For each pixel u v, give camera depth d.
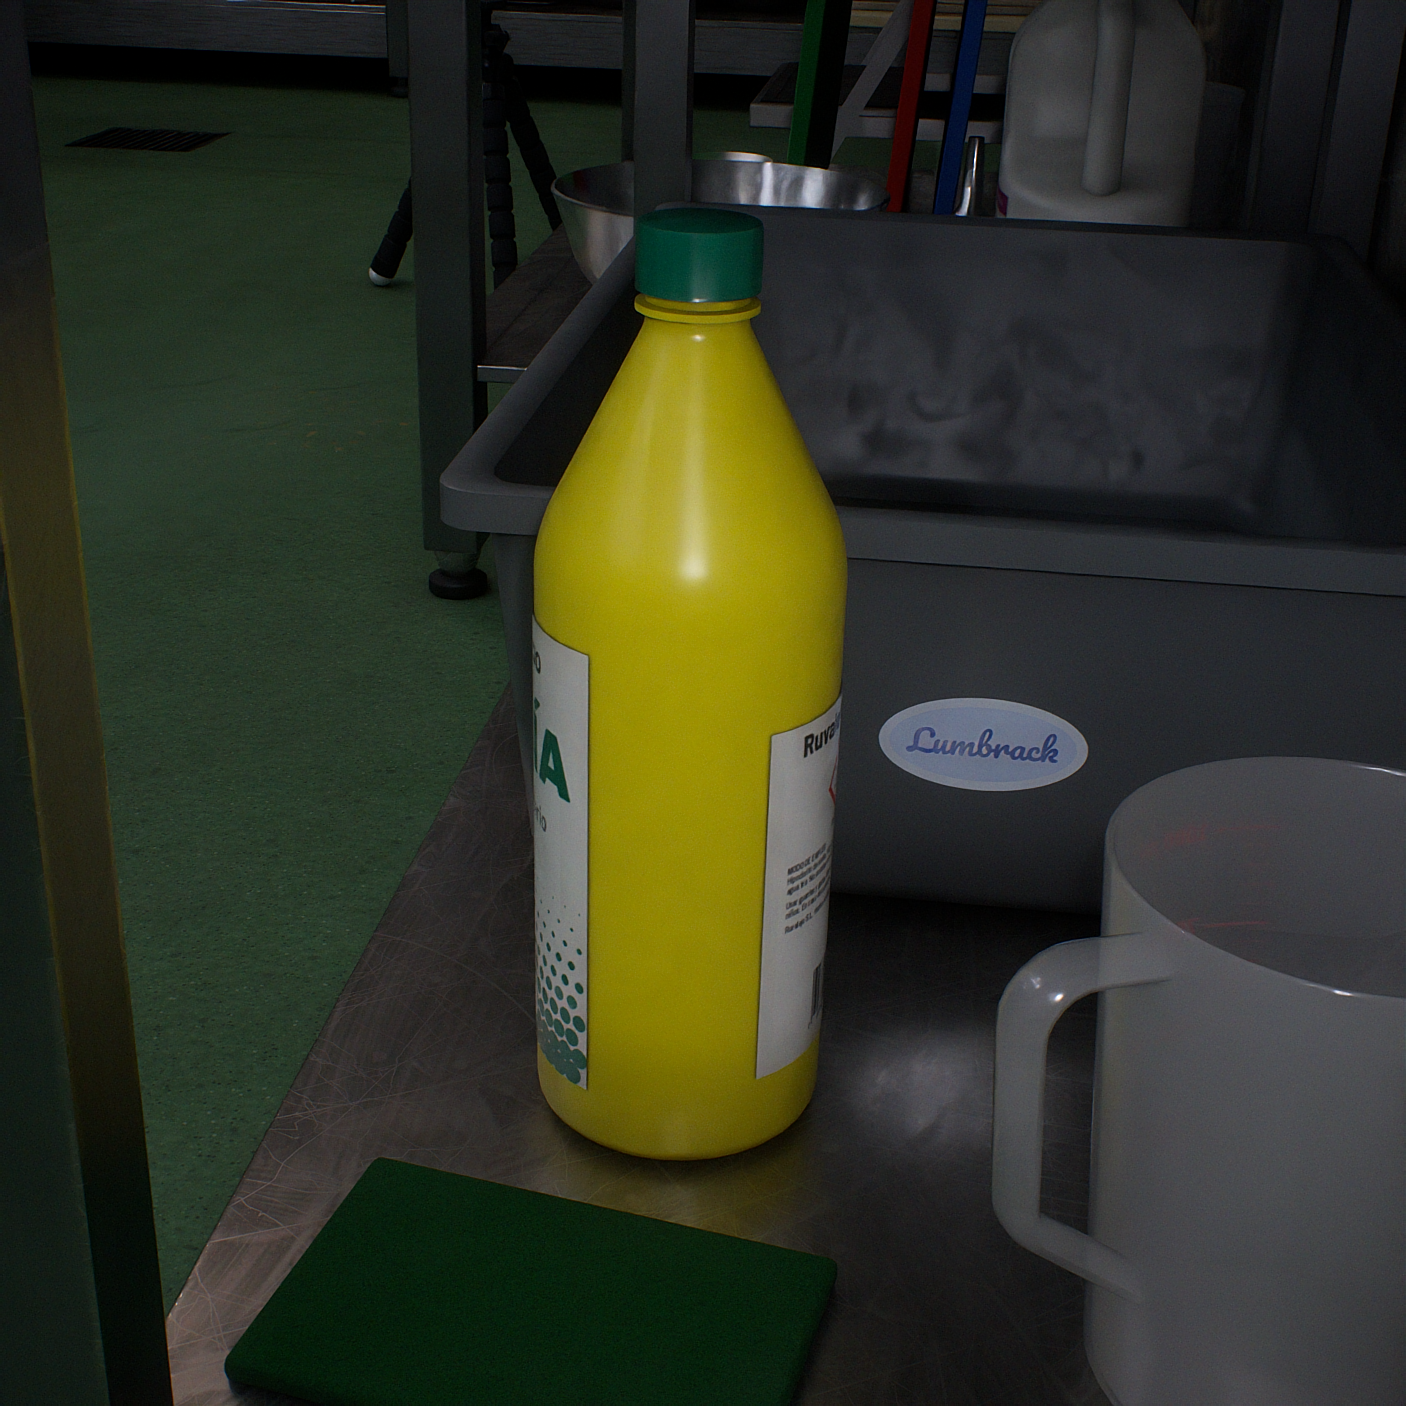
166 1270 0.767
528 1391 0.498
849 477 1.165
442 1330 0.517
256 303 2.186
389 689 1.265
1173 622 0.663
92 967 0.389
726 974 0.566
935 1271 0.555
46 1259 0.402
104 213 2.609
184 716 1.220
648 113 1.147
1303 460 1.043
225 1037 0.910
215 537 1.509
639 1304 0.528
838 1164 0.597
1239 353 1.116
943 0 3.545
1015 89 1.327
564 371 0.811
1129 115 1.322
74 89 3.620
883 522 0.647
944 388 1.143
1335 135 1.105
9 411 0.336
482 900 0.733
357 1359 0.507
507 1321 0.521
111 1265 0.411
